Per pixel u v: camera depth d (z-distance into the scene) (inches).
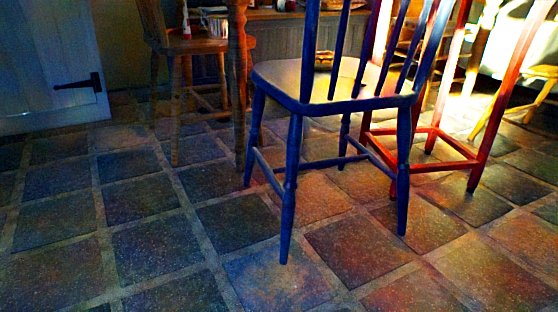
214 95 82.28
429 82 72.20
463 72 107.00
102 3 75.04
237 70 44.59
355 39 92.39
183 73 69.12
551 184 52.55
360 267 37.21
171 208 45.03
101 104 66.90
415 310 32.62
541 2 37.45
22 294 32.92
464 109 73.59
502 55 80.38
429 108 78.73
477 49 67.22
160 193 47.80
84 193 47.26
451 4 28.55
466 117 74.85
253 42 52.64
